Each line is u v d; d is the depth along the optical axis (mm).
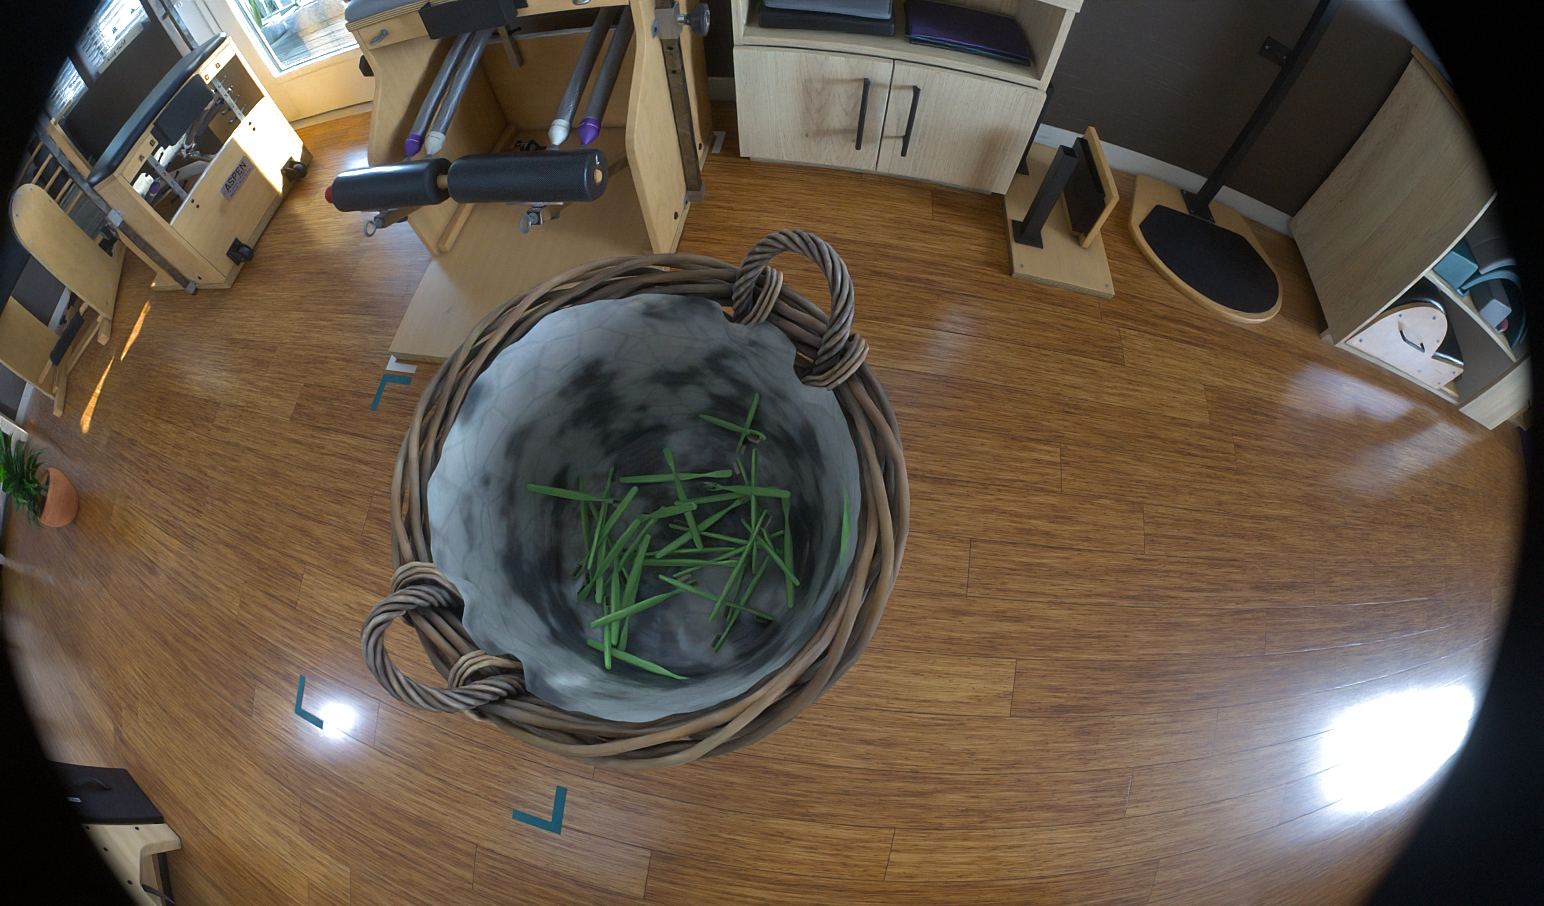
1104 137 1161
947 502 910
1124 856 640
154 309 1240
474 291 1064
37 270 1111
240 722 751
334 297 1148
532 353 638
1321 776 608
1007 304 1056
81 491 968
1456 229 438
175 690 758
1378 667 671
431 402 571
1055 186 932
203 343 1140
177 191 907
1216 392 967
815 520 795
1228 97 884
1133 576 838
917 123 965
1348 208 836
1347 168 806
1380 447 885
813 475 753
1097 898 613
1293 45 651
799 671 446
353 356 1073
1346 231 861
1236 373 983
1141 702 751
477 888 665
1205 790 663
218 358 1111
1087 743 735
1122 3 799
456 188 715
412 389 1031
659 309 646
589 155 690
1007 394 981
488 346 584
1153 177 1205
